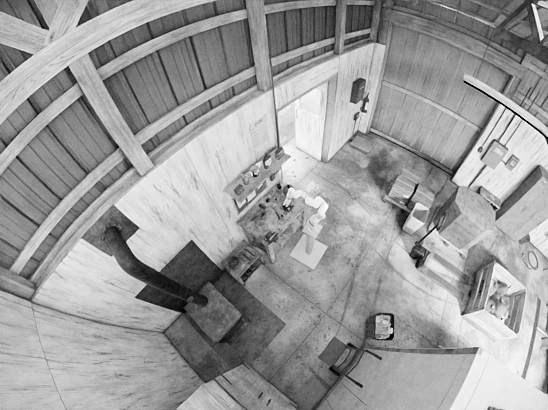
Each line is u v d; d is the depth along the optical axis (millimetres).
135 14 434
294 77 2295
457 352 878
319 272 3464
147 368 1858
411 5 2290
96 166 1292
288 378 2608
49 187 1041
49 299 1173
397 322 2856
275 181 3371
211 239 2834
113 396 1079
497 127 2578
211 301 2615
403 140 4759
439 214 3475
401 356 1534
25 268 1002
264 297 3319
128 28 452
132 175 1567
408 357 1410
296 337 2937
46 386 606
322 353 2761
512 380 531
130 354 1823
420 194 3500
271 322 3089
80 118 1015
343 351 2738
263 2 1360
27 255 978
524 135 2158
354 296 3183
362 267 3427
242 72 1842
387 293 3134
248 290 3401
